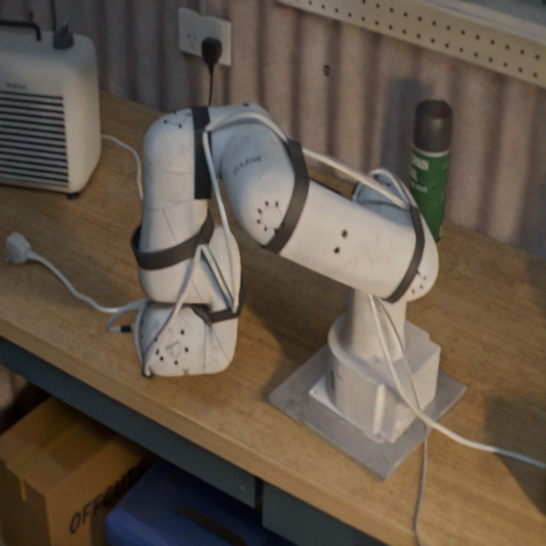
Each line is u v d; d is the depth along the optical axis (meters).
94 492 2.125
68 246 1.728
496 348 1.553
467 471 1.369
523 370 1.517
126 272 1.678
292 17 1.835
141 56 2.049
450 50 1.644
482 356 1.539
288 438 1.413
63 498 2.051
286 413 1.441
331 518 1.382
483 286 1.664
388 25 1.688
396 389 1.351
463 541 1.282
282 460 1.383
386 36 1.728
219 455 1.438
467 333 1.578
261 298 1.634
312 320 1.597
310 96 1.869
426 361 1.392
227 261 1.274
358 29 1.764
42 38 1.767
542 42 1.446
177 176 1.198
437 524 1.302
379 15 1.689
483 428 1.429
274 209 1.134
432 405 1.445
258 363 1.523
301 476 1.363
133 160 1.928
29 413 2.364
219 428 1.425
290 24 1.844
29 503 2.059
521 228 1.748
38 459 2.073
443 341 1.564
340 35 1.776
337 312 1.611
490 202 1.749
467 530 1.295
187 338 1.314
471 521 1.306
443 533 1.292
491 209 1.751
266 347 1.550
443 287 1.661
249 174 1.139
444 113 1.638
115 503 2.197
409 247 1.200
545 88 1.612
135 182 1.873
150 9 2.002
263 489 1.435
